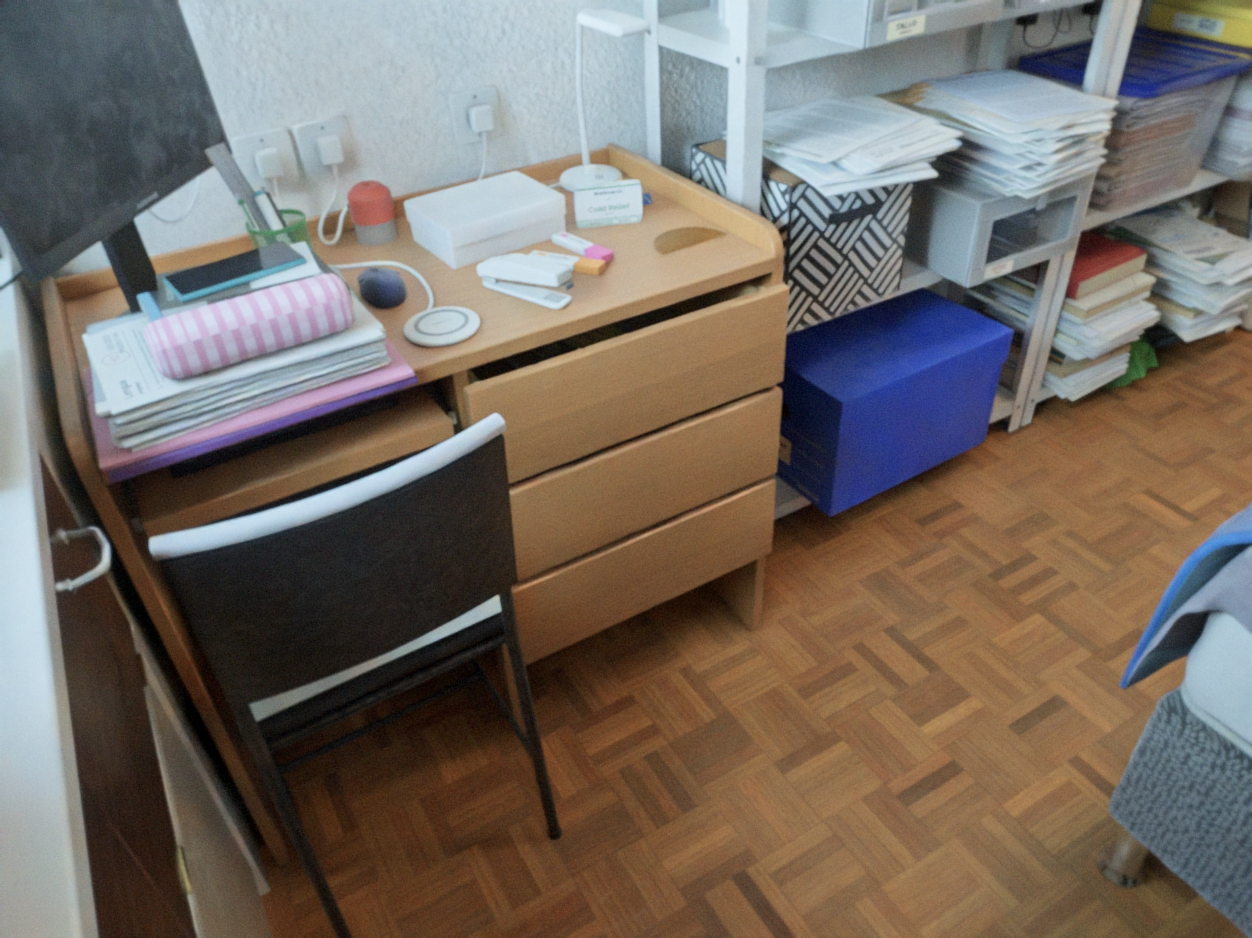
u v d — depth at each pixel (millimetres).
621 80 1637
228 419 1023
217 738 1272
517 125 1582
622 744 1623
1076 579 1887
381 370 1091
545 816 1461
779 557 1983
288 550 887
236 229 1436
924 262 1841
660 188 1548
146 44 1138
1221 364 2505
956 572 1920
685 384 1343
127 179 1113
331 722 1171
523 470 1271
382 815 1533
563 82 1584
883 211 1629
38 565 673
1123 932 1320
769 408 1463
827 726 1631
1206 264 2238
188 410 997
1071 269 2149
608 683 1733
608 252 1339
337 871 1457
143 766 826
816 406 1834
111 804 661
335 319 1029
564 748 1622
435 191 1531
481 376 1479
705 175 1666
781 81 1809
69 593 800
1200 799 1151
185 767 1142
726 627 1830
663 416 1354
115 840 634
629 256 1356
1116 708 1629
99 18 1063
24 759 534
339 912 1303
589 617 1501
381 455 1168
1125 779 1255
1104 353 2273
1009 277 2265
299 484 1130
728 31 1472
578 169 1607
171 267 1382
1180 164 2100
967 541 1994
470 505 999
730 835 1474
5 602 641
